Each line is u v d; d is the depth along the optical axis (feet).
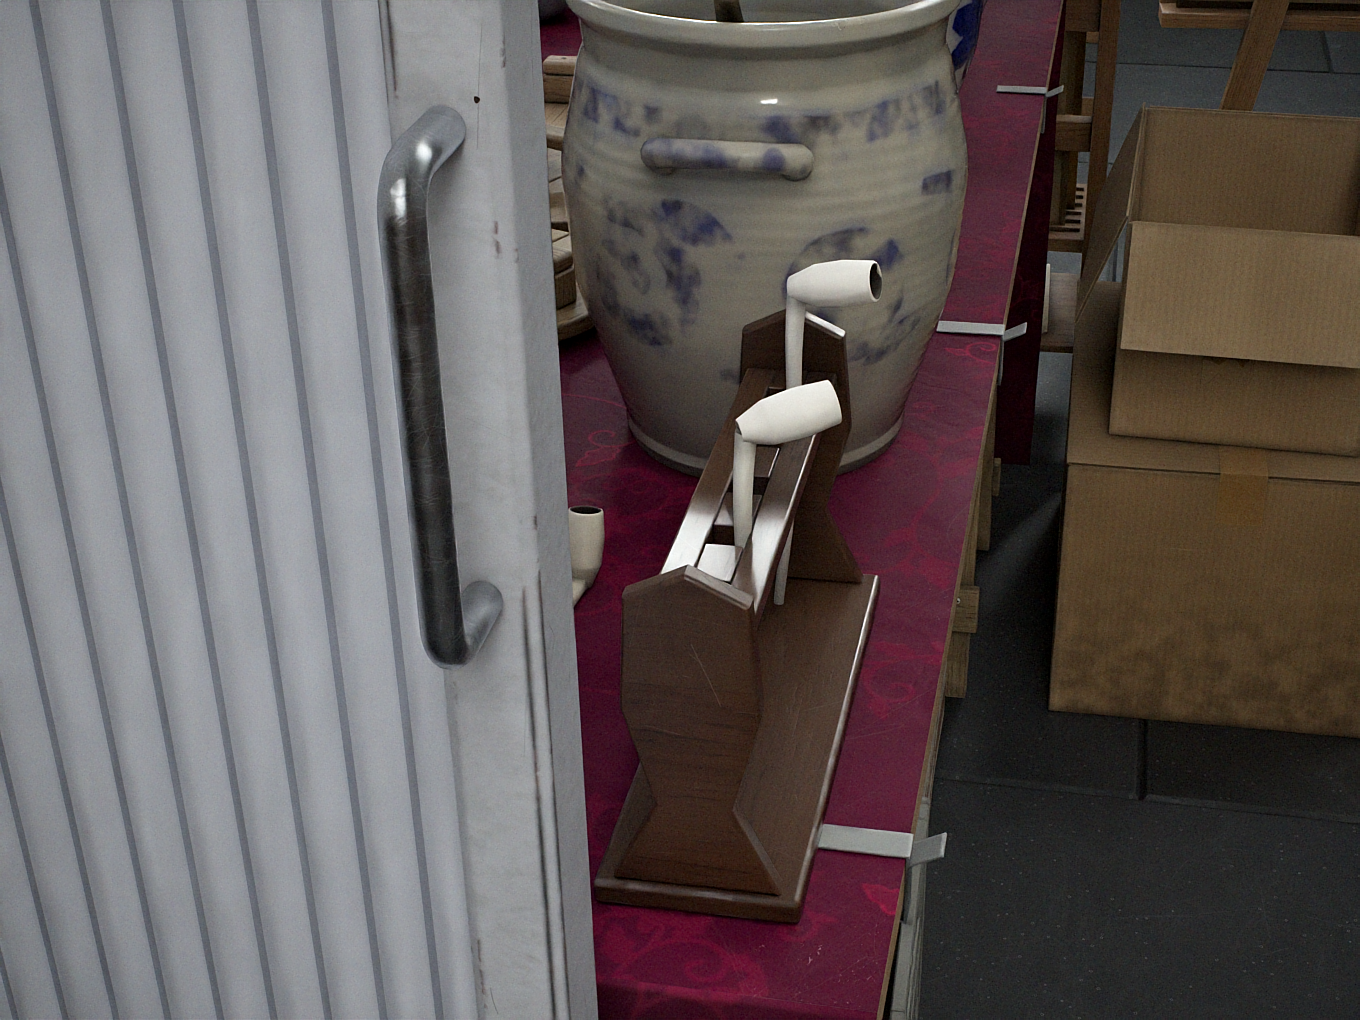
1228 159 7.641
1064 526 6.941
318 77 1.681
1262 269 6.499
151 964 2.264
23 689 2.082
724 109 3.277
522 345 1.744
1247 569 6.880
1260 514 6.767
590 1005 2.227
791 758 2.884
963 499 3.638
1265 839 6.654
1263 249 6.489
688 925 2.643
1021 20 6.385
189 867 2.178
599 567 3.369
